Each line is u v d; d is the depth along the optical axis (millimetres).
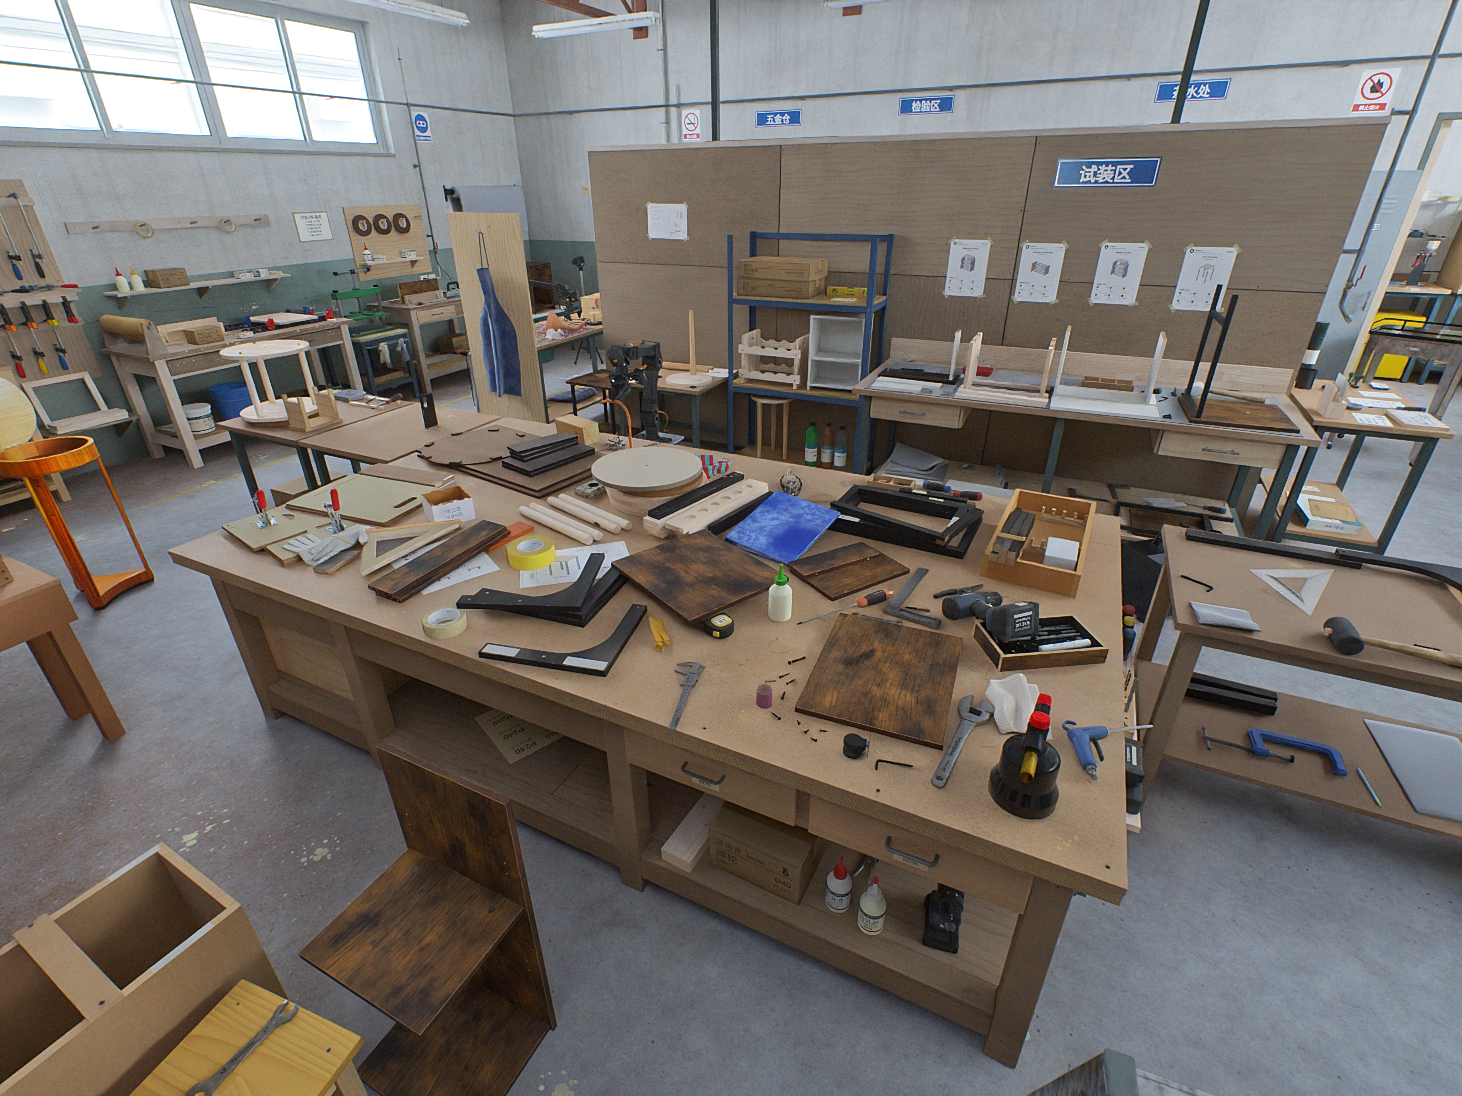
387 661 2064
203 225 5206
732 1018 1658
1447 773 2019
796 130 6433
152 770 2386
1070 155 3507
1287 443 2927
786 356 4285
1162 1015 1654
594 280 8056
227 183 5311
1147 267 3555
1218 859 2030
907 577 2076
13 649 3024
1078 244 3646
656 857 1883
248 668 2520
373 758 2364
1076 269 3696
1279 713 2260
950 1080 1539
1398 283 6477
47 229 4454
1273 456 2993
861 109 6126
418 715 2398
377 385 6186
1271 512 3099
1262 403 3275
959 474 4152
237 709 2660
